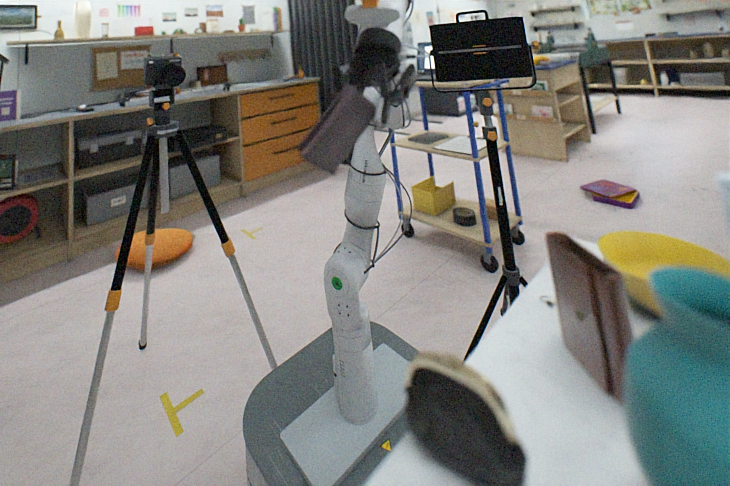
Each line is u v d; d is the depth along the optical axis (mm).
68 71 2776
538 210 2259
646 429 259
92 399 938
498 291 1141
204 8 3554
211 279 1852
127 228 1104
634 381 275
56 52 2749
